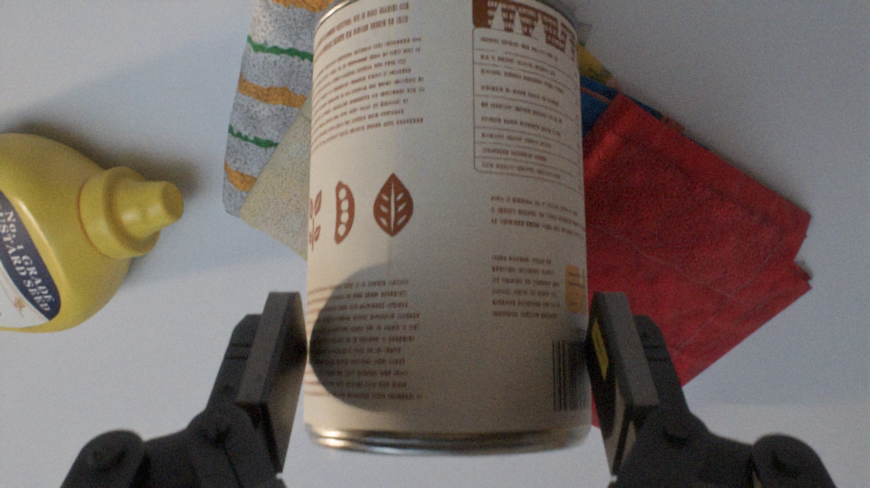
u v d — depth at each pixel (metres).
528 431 0.159
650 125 0.264
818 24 0.273
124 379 0.406
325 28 0.189
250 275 0.362
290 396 0.161
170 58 0.317
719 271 0.300
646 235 0.289
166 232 0.358
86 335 0.396
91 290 0.322
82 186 0.311
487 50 0.170
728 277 0.302
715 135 0.298
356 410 0.162
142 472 0.129
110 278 0.330
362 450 0.161
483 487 0.403
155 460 0.134
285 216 0.309
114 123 0.335
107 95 0.329
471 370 0.157
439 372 0.157
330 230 0.175
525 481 0.397
